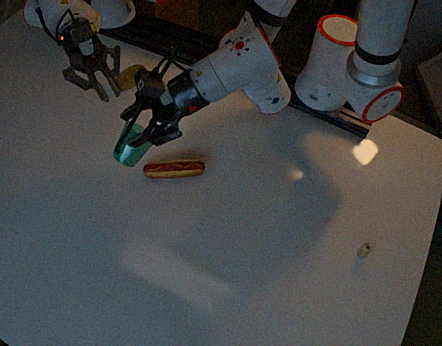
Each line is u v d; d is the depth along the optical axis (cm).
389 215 87.8
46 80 106.1
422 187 91.9
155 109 68.1
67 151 93.9
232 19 246.0
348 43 79.2
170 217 86.0
